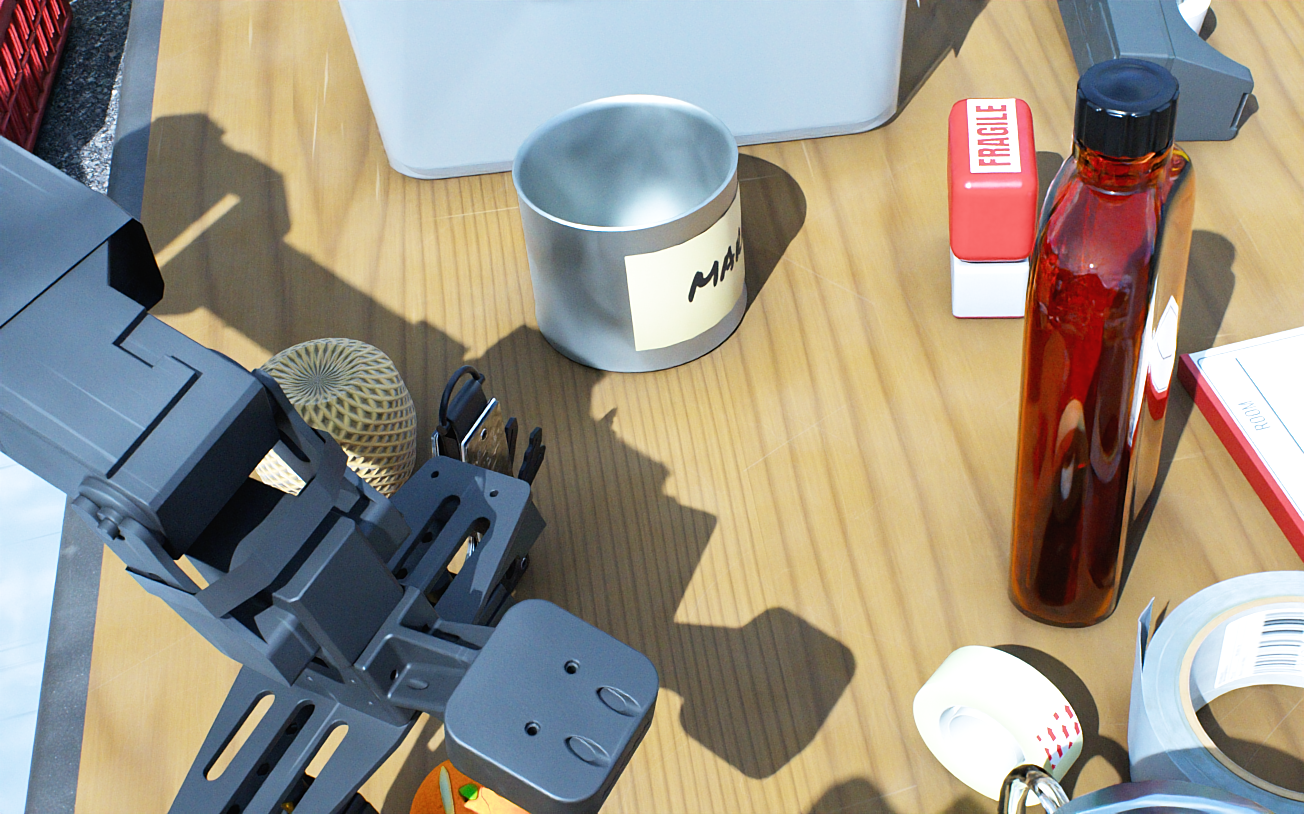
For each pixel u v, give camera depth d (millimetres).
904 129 959
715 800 682
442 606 585
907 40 1015
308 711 594
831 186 930
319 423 755
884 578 750
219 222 947
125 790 705
